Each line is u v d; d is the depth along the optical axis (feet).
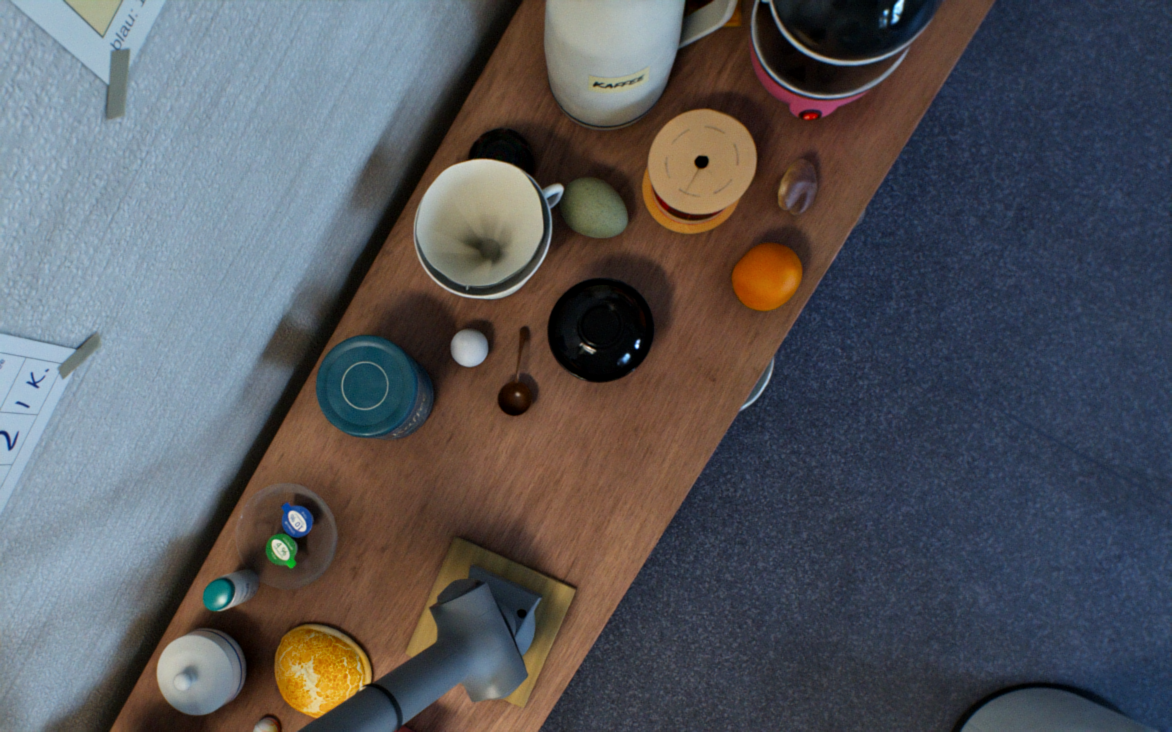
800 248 2.876
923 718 5.539
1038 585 5.405
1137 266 5.264
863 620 5.585
